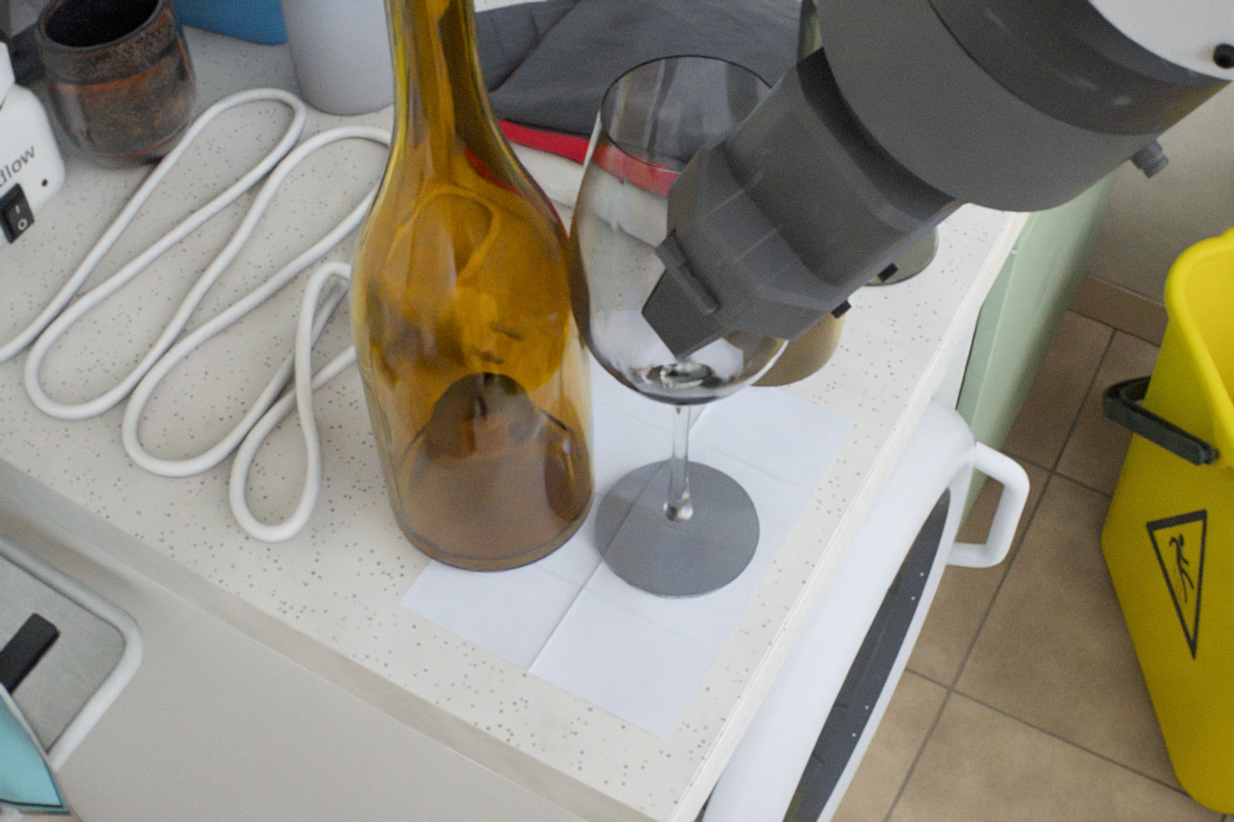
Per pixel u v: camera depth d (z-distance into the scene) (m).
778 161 0.374
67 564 0.723
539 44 0.813
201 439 0.666
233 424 0.671
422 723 0.608
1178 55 0.253
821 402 0.678
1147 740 1.541
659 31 0.807
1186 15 0.245
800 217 0.381
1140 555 1.548
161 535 0.634
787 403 0.677
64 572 0.737
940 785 1.515
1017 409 1.659
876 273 0.400
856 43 0.333
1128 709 1.565
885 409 0.675
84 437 0.667
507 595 0.615
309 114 0.805
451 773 0.636
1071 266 1.612
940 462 0.973
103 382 0.687
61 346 0.702
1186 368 1.372
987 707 1.572
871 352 0.696
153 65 0.724
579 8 0.839
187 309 0.707
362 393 0.682
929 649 1.617
